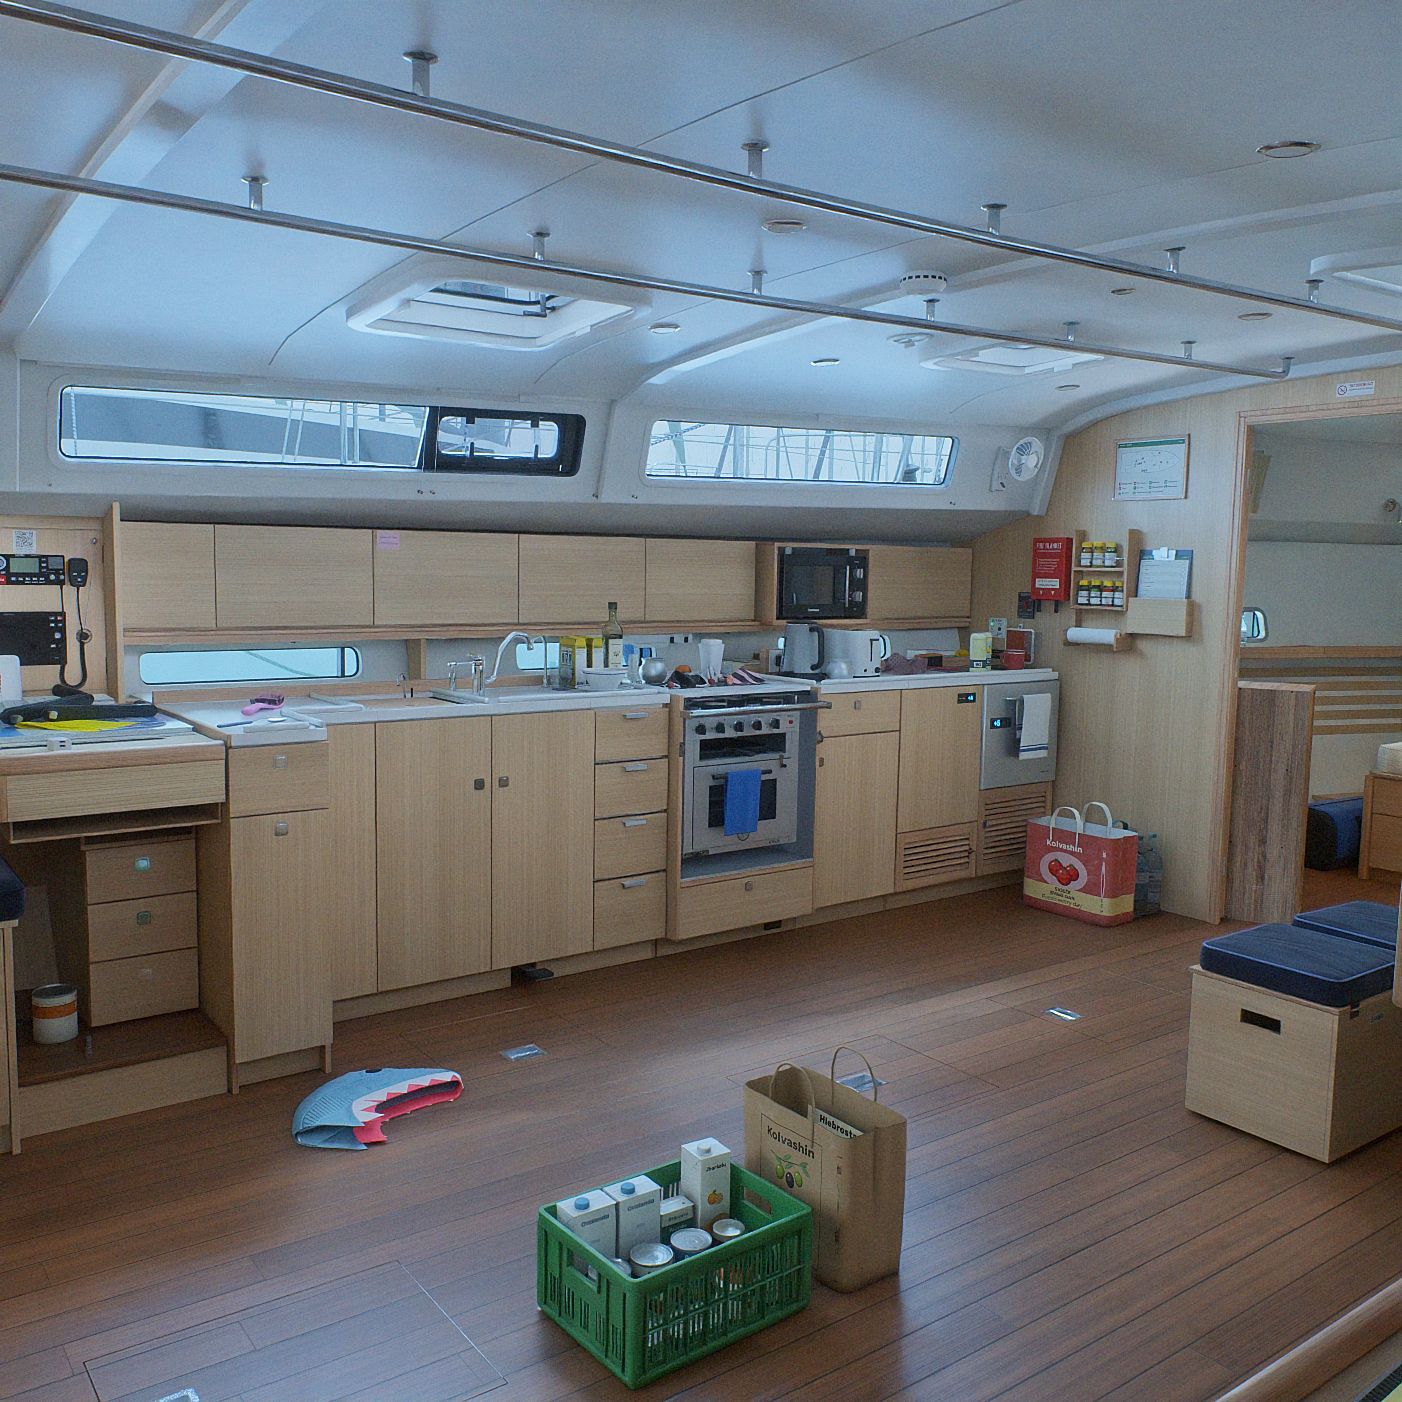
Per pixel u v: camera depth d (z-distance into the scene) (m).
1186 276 2.723
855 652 4.792
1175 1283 2.397
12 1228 2.518
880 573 5.392
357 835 3.590
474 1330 2.212
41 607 3.618
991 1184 2.770
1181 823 4.959
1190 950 4.512
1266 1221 2.632
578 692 4.176
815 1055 3.483
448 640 4.490
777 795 4.496
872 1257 2.367
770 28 1.552
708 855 4.617
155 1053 3.055
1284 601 6.648
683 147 2.048
